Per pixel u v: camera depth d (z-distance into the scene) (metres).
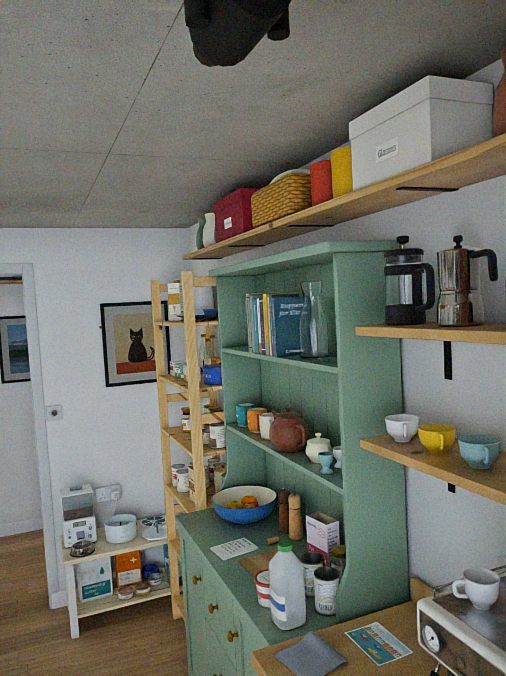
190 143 1.683
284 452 1.931
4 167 1.841
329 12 0.956
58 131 1.506
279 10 0.575
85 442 3.336
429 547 1.532
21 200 2.387
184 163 1.915
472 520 1.370
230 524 2.254
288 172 1.816
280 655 1.347
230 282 2.407
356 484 1.516
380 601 1.565
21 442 4.449
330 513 1.975
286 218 1.760
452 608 0.961
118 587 3.280
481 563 1.353
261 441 2.102
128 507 3.455
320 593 1.569
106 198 2.442
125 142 1.638
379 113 1.289
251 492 2.428
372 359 1.519
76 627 2.988
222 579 1.808
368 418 1.522
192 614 2.308
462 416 1.375
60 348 3.256
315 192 1.677
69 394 3.288
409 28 1.029
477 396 1.323
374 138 1.319
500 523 1.286
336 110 1.457
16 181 2.043
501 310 1.236
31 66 1.102
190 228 3.463
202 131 1.573
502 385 1.250
